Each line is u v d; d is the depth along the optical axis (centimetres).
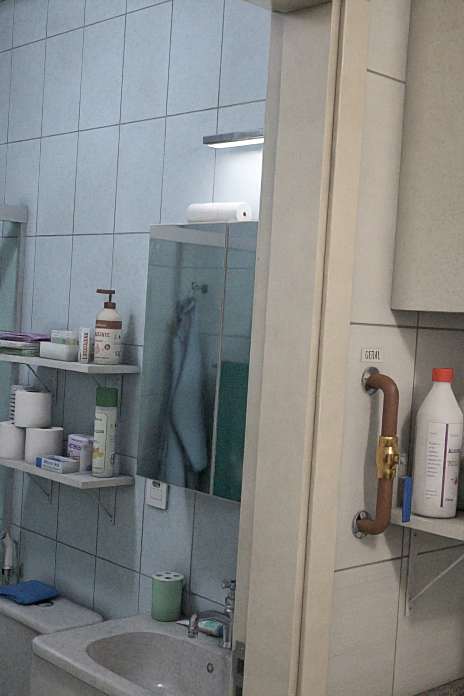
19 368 304.8
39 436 270.9
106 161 272.5
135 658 229.2
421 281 157.2
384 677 168.0
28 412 274.6
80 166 281.8
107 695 200.3
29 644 262.6
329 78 147.5
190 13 246.9
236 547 231.3
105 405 255.8
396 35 157.7
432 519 158.2
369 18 151.0
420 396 169.3
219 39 238.6
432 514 158.8
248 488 160.1
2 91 315.3
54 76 292.7
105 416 255.9
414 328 166.8
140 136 261.3
